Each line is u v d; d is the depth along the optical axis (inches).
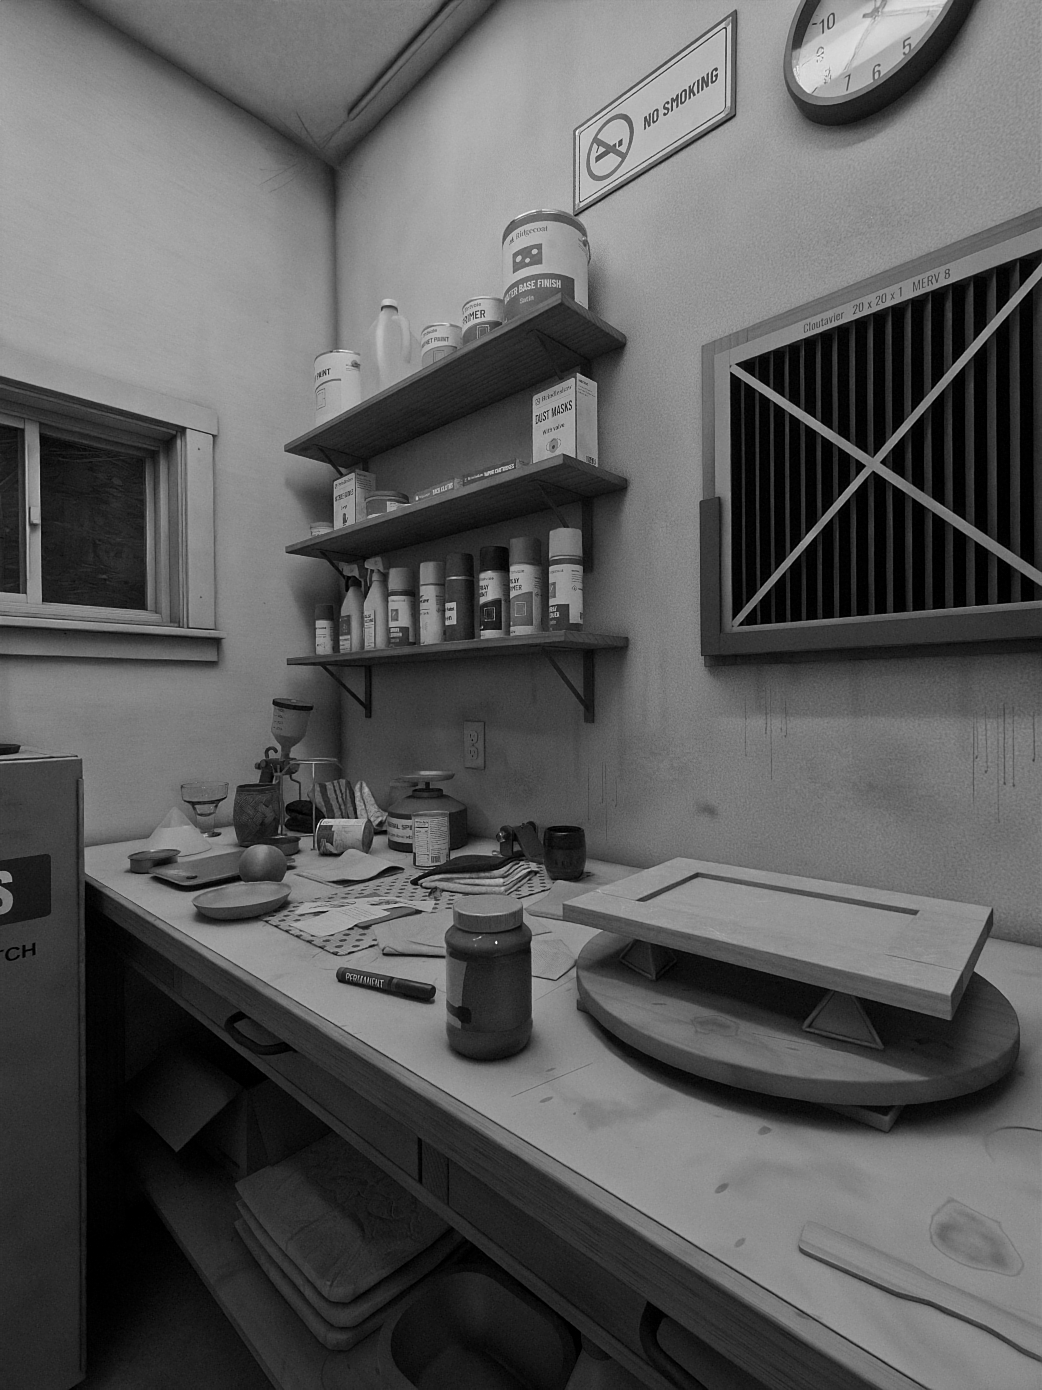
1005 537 34.79
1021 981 30.52
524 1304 39.64
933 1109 21.16
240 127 72.09
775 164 43.86
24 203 58.33
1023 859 35.17
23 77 58.39
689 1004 25.14
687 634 48.47
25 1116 43.41
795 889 30.68
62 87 60.44
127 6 61.69
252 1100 53.81
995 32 35.80
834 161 41.36
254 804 59.48
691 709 48.30
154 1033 65.35
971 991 26.08
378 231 74.22
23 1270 43.34
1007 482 34.80
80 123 61.41
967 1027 23.27
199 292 68.85
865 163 40.16
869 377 39.12
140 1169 56.50
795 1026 23.41
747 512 44.04
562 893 43.22
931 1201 17.34
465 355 53.13
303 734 76.85
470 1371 39.14
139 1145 59.55
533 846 54.16
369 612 66.93
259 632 73.16
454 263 65.58
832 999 23.01
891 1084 20.06
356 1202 47.33
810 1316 14.21
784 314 43.04
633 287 51.42
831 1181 18.06
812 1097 20.26
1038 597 33.85
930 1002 20.00
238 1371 48.15
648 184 50.45
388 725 73.74
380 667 74.69
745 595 44.05
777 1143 19.60
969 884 36.81
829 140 41.55
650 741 50.69
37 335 58.90
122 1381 47.59
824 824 42.03
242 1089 54.00
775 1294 14.72
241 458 71.86
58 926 44.72
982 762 36.35
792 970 22.59
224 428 70.57
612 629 53.01
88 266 61.74
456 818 58.23
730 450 44.59
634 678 51.63
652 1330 17.59
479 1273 41.75
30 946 43.62
